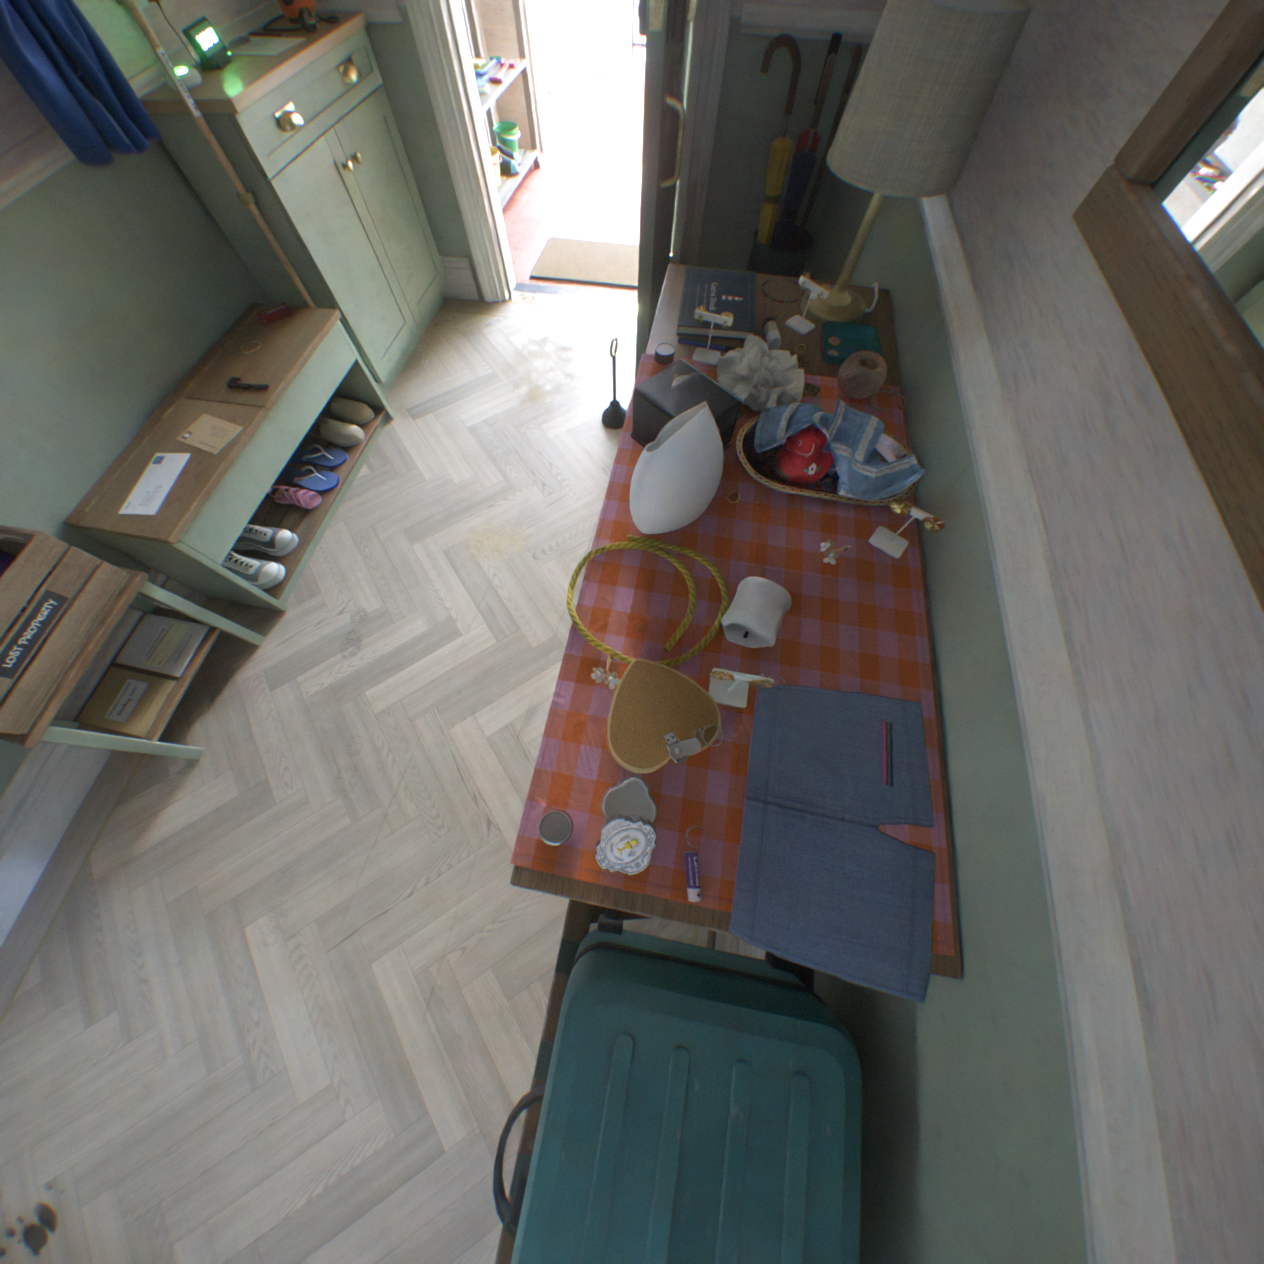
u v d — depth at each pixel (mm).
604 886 461
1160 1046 261
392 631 1450
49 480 1061
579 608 595
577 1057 457
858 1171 420
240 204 1247
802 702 535
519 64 2311
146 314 1196
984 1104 373
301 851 1180
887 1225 448
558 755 516
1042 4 533
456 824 1209
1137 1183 247
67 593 912
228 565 1397
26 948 1076
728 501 668
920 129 556
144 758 1281
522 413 1863
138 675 1210
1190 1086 242
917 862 463
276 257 1381
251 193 1192
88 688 1205
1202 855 262
